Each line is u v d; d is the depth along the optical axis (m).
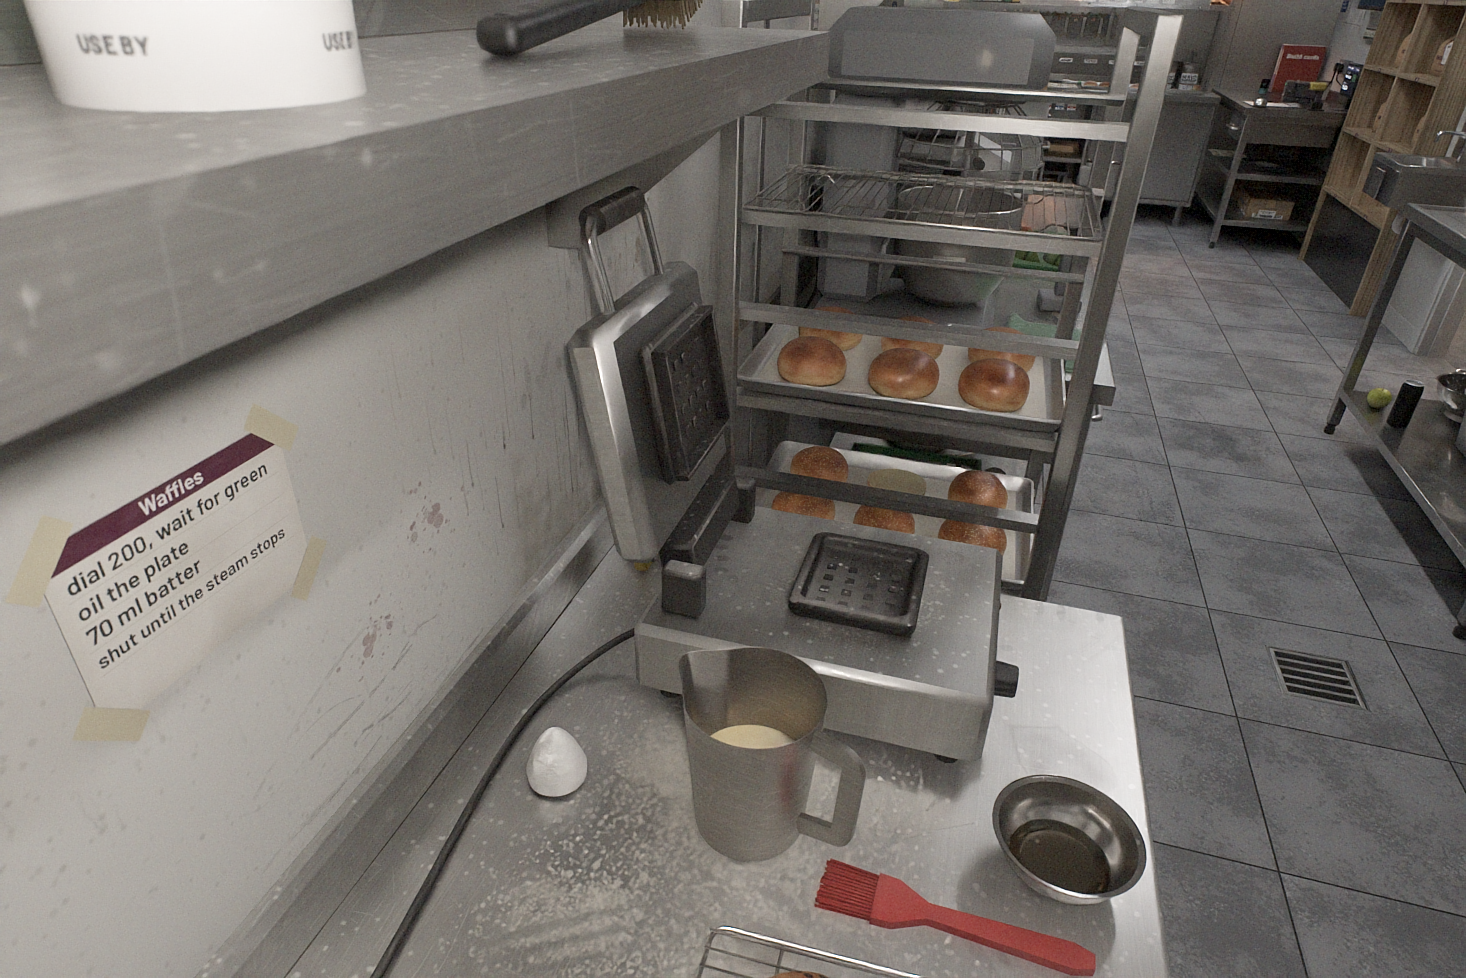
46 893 0.484
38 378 0.175
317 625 0.662
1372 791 1.972
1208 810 1.915
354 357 0.653
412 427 0.736
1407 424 3.144
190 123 0.262
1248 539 2.866
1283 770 2.019
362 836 0.710
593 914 0.694
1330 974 1.602
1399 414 3.132
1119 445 3.432
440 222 0.293
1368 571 2.724
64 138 0.235
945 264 1.416
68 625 0.467
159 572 0.517
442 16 0.664
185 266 0.203
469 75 0.401
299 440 0.613
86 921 0.511
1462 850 1.842
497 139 0.318
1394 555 2.806
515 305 0.865
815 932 0.686
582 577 1.062
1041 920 0.699
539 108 0.342
